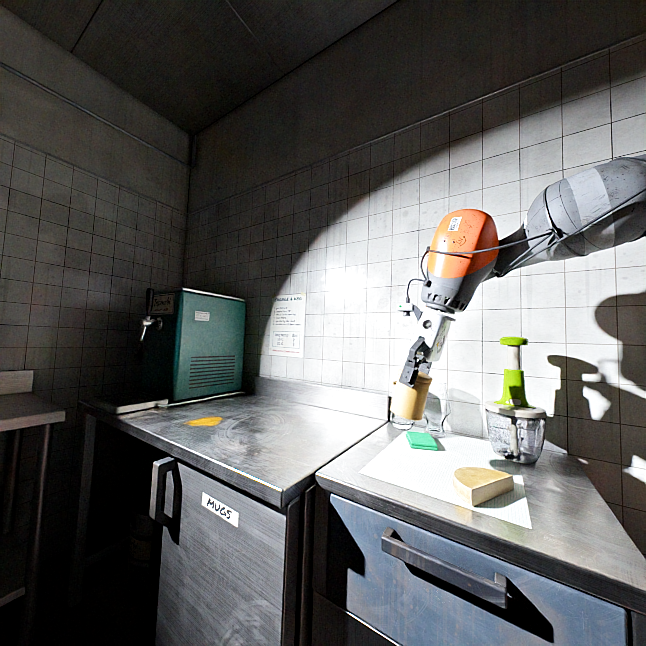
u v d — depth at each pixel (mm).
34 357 1255
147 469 1436
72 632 978
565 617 359
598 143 746
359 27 1207
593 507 489
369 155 1131
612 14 752
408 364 568
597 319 723
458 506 477
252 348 1429
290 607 530
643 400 668
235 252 1560
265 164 1479
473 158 915
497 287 851
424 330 564
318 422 937
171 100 1621
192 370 1149
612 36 748
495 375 837
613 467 687
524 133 841
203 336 1193
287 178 1378
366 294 1094
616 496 681
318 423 925
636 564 361
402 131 1059
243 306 1381
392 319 1028
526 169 832
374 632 494
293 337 1280
